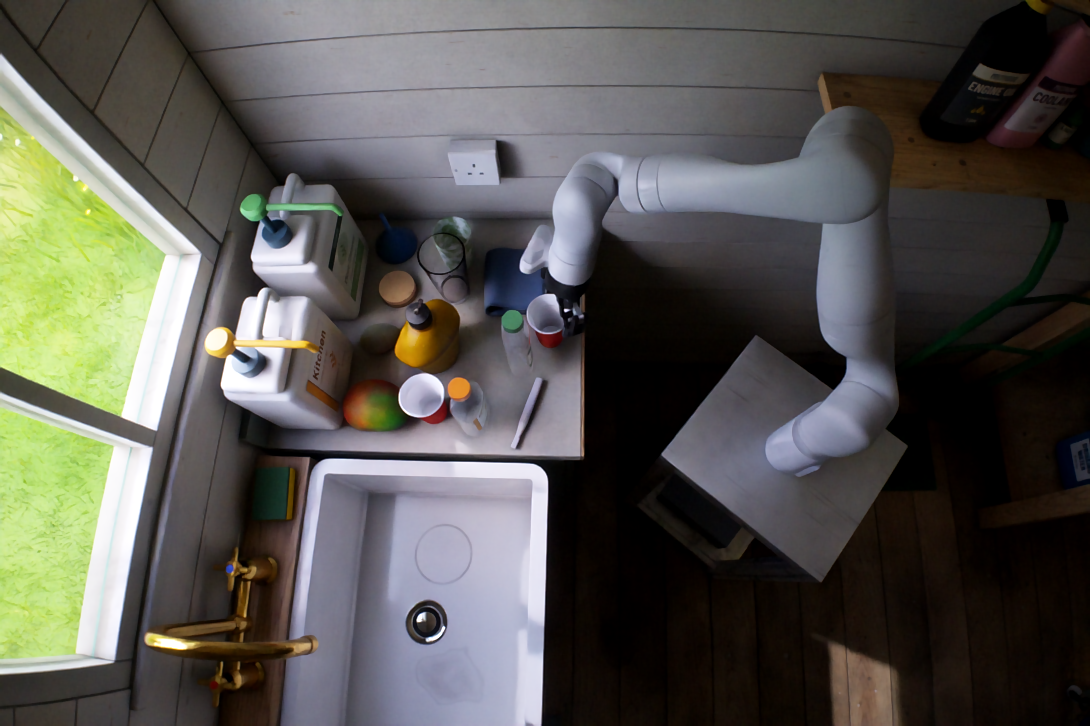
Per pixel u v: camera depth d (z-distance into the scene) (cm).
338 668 109.9
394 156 104.9
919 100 79.4
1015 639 165.1
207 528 90.6
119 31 66.3
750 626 173.2
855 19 72.8
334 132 99.0
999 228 115.8
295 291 103.0
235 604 90.2
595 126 96.2
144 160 74.0
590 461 193.6
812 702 164.2
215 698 81.5
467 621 116.5
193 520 86.9
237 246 98.8
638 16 75.5
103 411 68.6
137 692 70.5
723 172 59.5
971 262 129.9
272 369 86.3
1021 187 73.6
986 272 133.7
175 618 81.2
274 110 93.7
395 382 110.8
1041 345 153.5
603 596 178.7
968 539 177.4
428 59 83.7
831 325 68.7
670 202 65.6
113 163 68.5
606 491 189.9
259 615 96.1
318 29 78.3
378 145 102.1
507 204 118.0
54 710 56.4
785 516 105.6
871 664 166.7
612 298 156.9
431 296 116.9
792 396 113.5
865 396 79.3
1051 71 61.8
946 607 170.7
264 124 96.8
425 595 118.7
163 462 80.5
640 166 66.7
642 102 90.6
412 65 84.8
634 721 165.7
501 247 120.1
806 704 164.2
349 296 109.8
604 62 83.4
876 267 62.6
